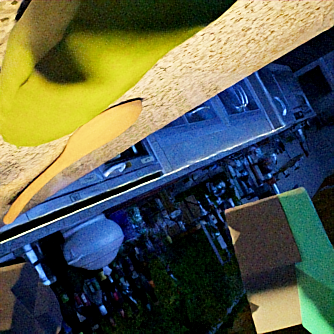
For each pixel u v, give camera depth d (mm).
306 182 7724
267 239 73
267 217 77
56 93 116
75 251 1722
